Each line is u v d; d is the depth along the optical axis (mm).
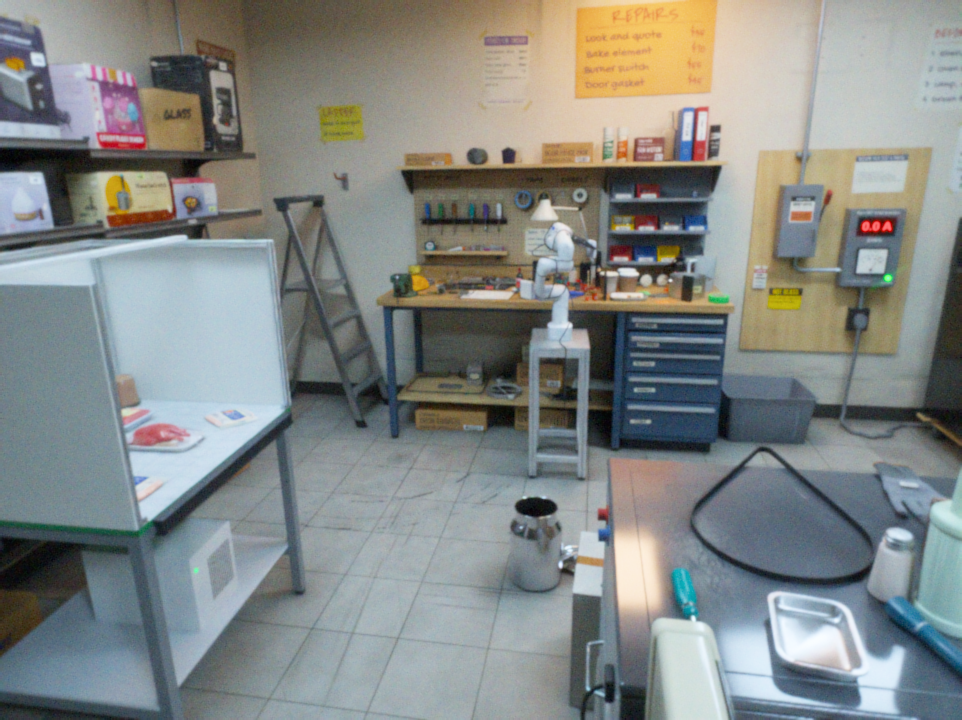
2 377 1485
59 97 2397
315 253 4375
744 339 4156
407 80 4077
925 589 919
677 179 3956
